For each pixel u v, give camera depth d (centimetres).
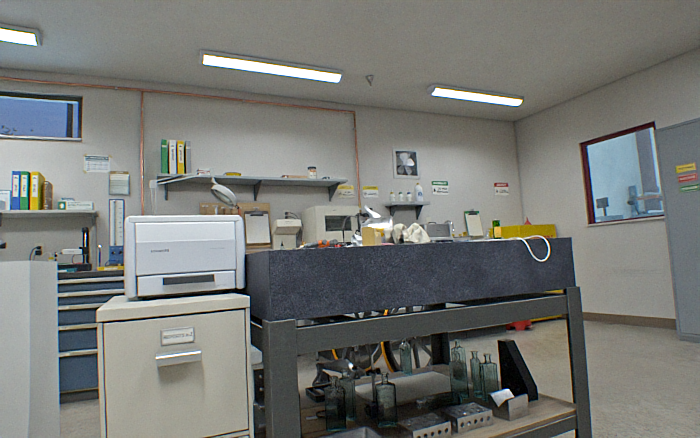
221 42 327.8
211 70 373.5
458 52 366.9
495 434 146.0
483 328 434.5
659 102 407.0
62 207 321.9
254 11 290.0
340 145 461.5
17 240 331.7
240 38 323.7
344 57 363.4
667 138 359.9
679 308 352.4
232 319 120.7
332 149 456.9
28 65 338.8
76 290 284.6
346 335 125.9
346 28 318.4
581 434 161.0
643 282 423.9
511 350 185.2
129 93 379.0
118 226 337.3
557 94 480.6
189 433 112.8
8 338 187.6
